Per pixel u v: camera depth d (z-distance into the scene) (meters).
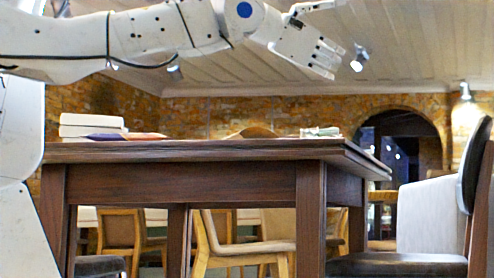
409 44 7.138
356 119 9.113
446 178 2.082
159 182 1.407
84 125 1.498
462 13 6.091
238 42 1.077
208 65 7.915
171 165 1.411
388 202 4.048
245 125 9.121
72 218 1.428
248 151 1.329
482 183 1.556
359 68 7.264
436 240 2.113
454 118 8.931
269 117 9.114
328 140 1.329
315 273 1.368
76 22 0.947
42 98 1.064
